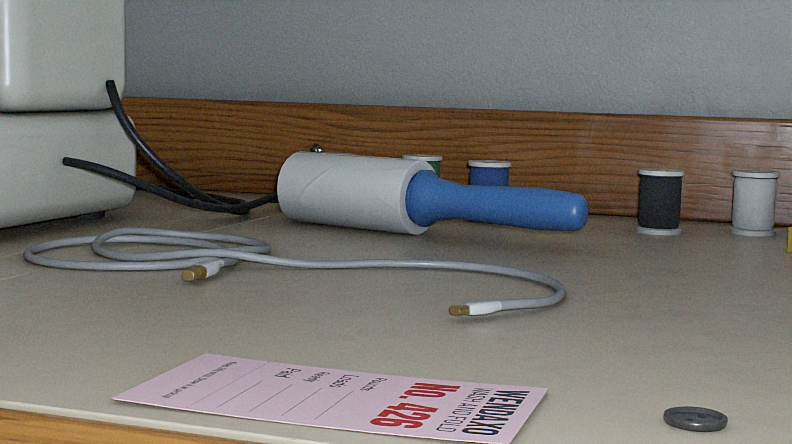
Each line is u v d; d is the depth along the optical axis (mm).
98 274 600
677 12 918
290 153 1015
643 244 770
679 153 909
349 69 1011
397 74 997
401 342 464
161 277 596
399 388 391
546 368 428
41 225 782
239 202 914
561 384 406
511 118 949
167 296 546
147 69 1074
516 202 731
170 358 428
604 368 430
